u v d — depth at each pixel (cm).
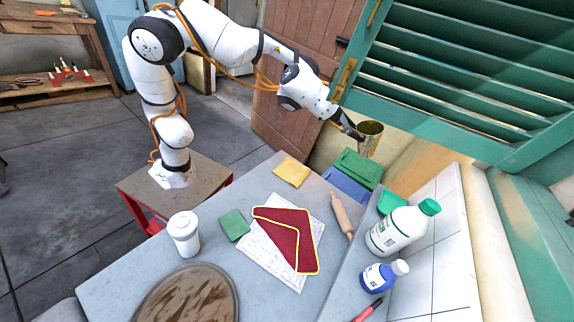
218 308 46.1
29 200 119.9
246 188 75.1
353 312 36.8
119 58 202.3
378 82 40.0
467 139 39.4
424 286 34.1
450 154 64.1
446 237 37.1
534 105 33.3
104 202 129.4
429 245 40.3
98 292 43.5
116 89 215.3
